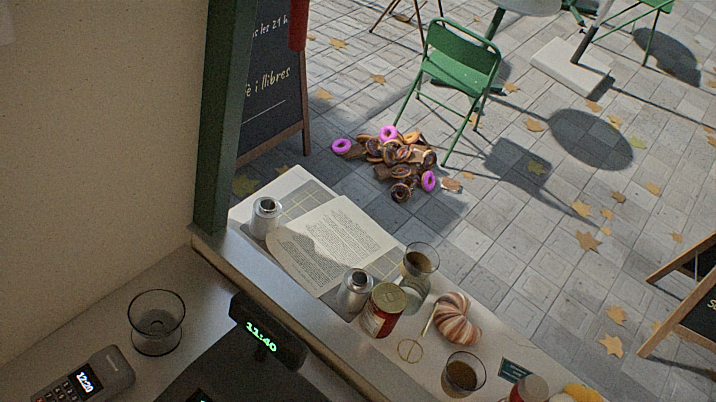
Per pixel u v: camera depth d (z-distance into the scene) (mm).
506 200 3255
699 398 2691
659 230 3432
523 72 4237
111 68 893
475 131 3601
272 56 2585
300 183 1580
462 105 3759
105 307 1259
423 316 1397
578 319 2816
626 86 4503
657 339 2691
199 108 1137
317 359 1307
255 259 1364
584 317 2837
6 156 835
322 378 1280
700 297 2539
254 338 1008
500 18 3507
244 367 1039
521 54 4410
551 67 4251
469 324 1347
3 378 1113
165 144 1119
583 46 4255
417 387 1254
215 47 1024
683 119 4391
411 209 3016
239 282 1401
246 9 969
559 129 3867
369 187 3042
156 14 900
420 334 1271
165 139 1110
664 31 5405
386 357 1283
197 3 957
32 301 1084
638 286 3074
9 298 1027
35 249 1004
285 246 1423
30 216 946
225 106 1094
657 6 4482
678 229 3485
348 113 3402
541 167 3540
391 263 1474
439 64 3144
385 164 3089
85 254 1127
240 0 943
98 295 1254
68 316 1210
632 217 3447
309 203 1537
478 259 2905
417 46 4095
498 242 3021
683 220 3557
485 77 3178
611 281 3046
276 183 1558
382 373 1255
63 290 1141
